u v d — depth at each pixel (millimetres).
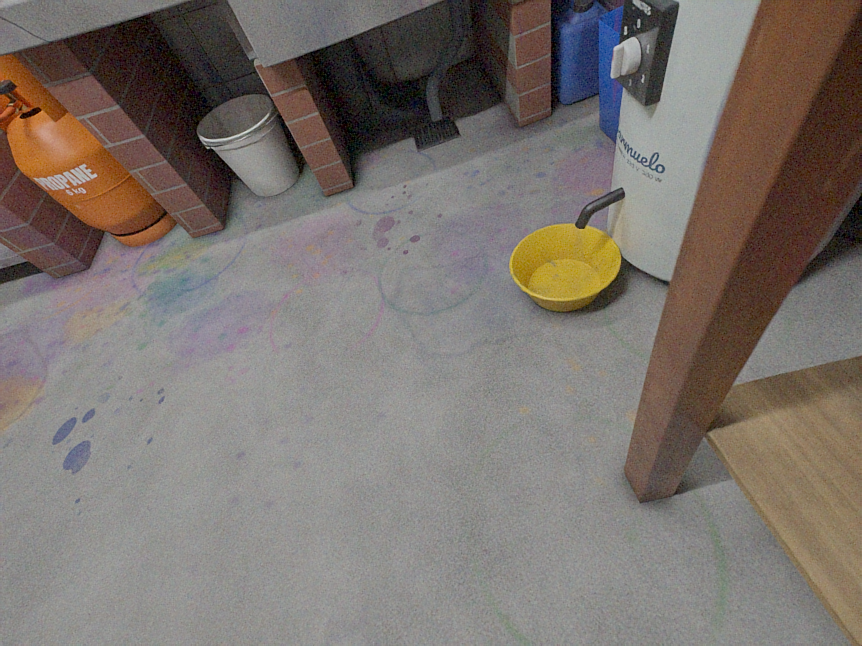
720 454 518
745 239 281
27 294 1517
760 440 514
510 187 1263
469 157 1398
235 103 1509
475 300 1050
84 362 1259
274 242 1388
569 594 680
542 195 1209
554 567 702
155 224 1522
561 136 1338
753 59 238
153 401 1114
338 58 1421
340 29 1093
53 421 1154
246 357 1125
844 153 244
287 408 1001
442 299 1078
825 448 498
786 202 263
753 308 342
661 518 708
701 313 351
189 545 874
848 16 192
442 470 829
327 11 1065
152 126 1298
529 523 744
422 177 1400
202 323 1242
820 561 448
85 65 1126
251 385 1067
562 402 849
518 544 731
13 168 1410
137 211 1449
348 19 1082
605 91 1199
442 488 810
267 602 779
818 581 441
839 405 519
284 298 1223
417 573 743
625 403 820
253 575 810
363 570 767
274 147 1438
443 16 1654
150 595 840
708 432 529
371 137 1619
